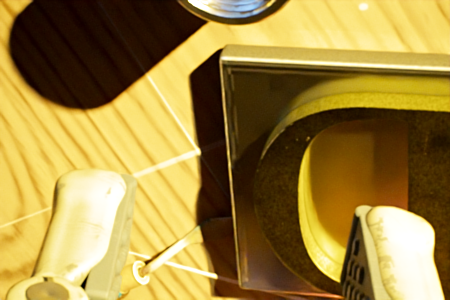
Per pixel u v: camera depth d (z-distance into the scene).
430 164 0.408
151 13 0.419
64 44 0.434
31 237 0.488
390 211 0.224
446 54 0.402
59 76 0.442
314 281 0.445
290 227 0.434
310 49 0.410
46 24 0.431
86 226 0.207
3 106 0.455
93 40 0.430
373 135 0.416
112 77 0.437
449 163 0.406
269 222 0.435
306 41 0.412
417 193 0.415
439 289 0.209
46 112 0.452
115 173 0.222
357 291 0.216
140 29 0.423
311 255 0.440
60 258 0.200
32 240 0.489
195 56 0.424
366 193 0.430
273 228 0.436
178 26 0.419
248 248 0.454
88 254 0.201
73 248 0.202
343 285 0.228
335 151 0.423
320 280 0.445
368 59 0.403
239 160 0.433
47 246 0.204
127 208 0.216
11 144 0.464
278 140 0.415
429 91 0.402
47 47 0.436
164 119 0.442
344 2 0.401
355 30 0.406
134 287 0.474
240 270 0.461
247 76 0.413
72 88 0.443
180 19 0.418
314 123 0.408
